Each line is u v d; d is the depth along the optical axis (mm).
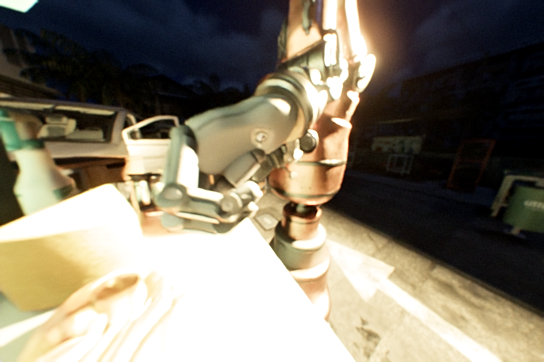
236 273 210
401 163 6107
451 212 2404
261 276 206
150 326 114
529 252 1476
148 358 99
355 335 797
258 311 162
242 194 68
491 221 2127
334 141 506
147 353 100
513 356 712
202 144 79
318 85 127
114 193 217
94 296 126
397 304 962
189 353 112
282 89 104
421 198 3058
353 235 1728
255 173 340
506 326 839
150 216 355
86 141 2008
